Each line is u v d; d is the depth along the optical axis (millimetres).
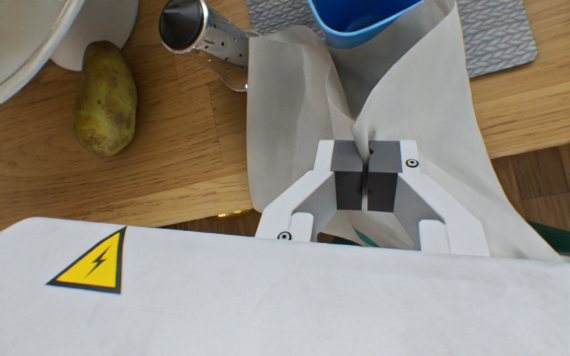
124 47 310
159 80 297
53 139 329
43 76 337
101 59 262
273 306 56
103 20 294
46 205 328
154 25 302
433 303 52
